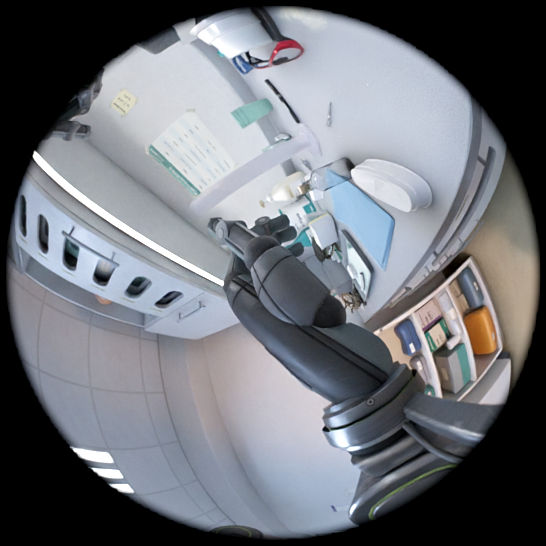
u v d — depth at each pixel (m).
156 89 0.156
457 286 0.590
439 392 0.338
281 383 1.035
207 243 0.733
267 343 0.084
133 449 0.357
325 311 0.075
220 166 0.501
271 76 0.151
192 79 0.184
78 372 0.408
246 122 0.308
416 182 0.094
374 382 0.051
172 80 0.155
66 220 0.133
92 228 0.210
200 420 0.880
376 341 0.064
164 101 0.212
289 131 0.340
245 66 0.135
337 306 0.077
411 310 0.600
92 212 0.209
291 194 0.551
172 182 0.478
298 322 0.076
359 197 0.248
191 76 0.171
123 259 0.315
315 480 0.479
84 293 0.405
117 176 0.304
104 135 0.174
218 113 0.328
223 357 1.329
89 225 0.202
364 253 0.394
